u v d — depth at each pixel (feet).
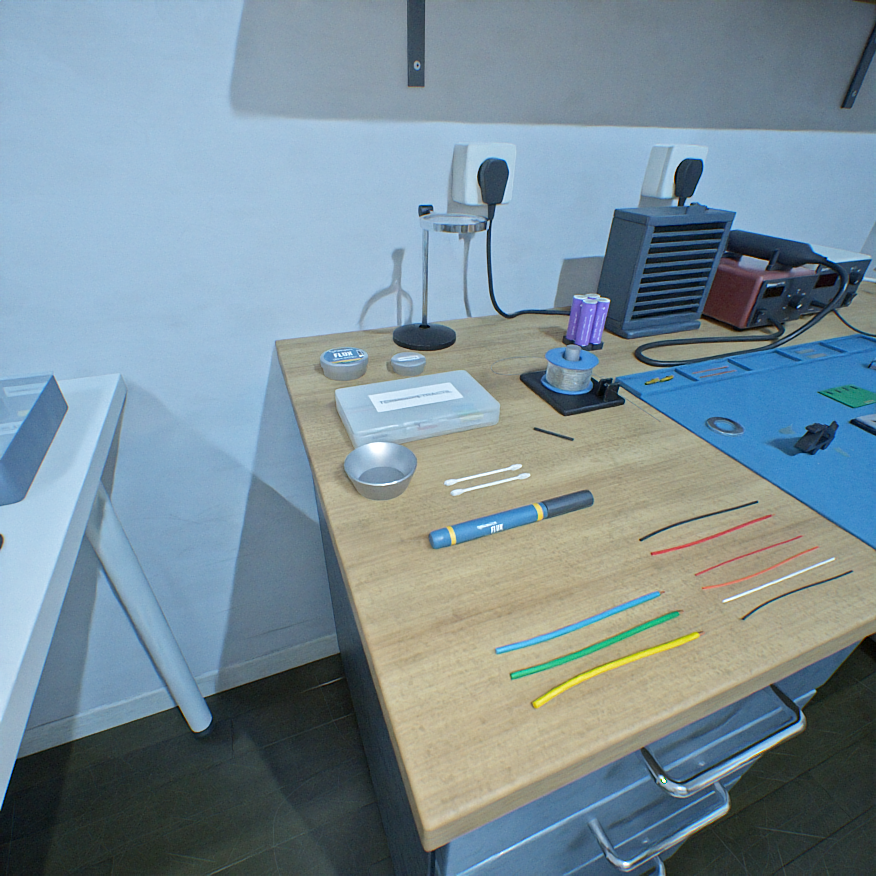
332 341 2.159
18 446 1.340
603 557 1.095
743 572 1.065
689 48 2.174
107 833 2.641
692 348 2.166
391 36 1.752
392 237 2.134
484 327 2.347
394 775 1.512
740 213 2.789
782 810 2.787
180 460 2.325
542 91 2.041
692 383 1.806
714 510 1.238
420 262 2.242
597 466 1.391
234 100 1.685
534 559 1.086
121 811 2.726
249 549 2.771
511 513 1.150
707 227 2.143
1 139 1.525
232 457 2.419
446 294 2.377
